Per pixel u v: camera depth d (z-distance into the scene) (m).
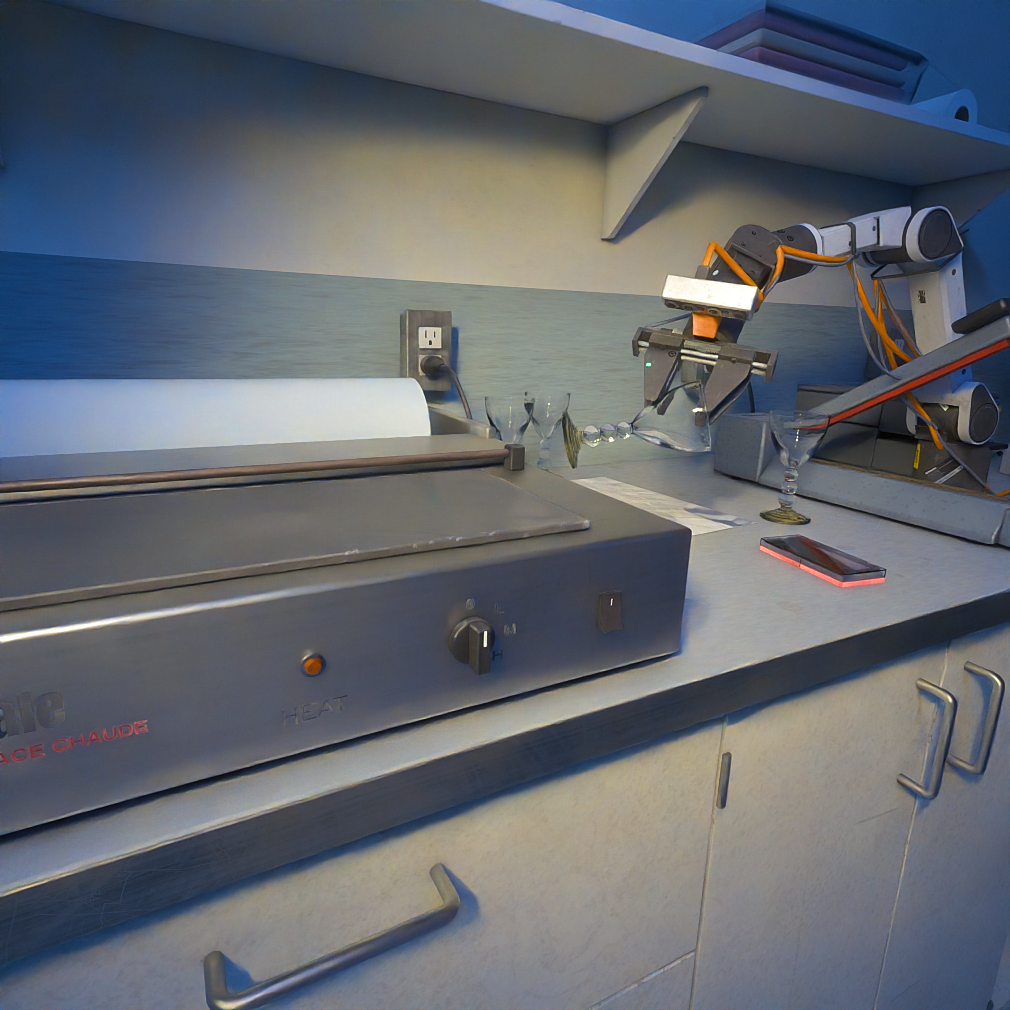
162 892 0.308
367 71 0.851
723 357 0.673
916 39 1.317
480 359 1.039
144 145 0.774
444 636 0.372
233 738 0.328
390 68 0.839
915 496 0.846
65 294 0.772
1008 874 0.885
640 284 1.149
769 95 0.899
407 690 0.369
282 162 0.844
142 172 0.779
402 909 0.412
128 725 0.302
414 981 0.431
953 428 0.925
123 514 0.412
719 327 0.682
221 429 0.642
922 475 0.963
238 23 0.731
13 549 0.347
